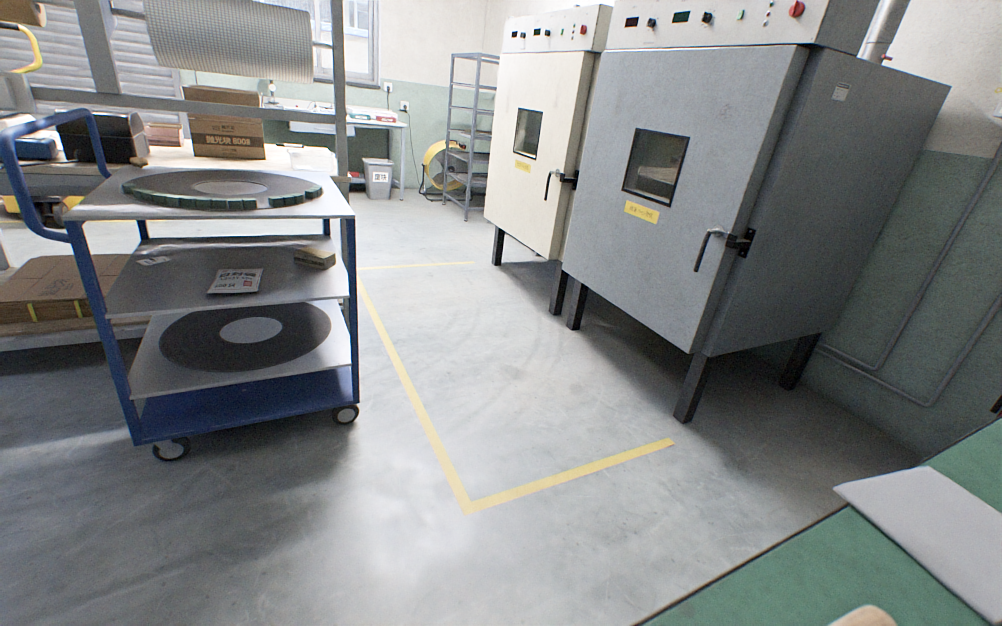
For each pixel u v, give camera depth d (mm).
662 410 1989
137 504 1274
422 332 2355
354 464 1501
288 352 1522
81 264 1065
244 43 1555
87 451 1417
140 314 1167
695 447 1791
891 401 1996
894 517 441
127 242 2954
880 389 2028
